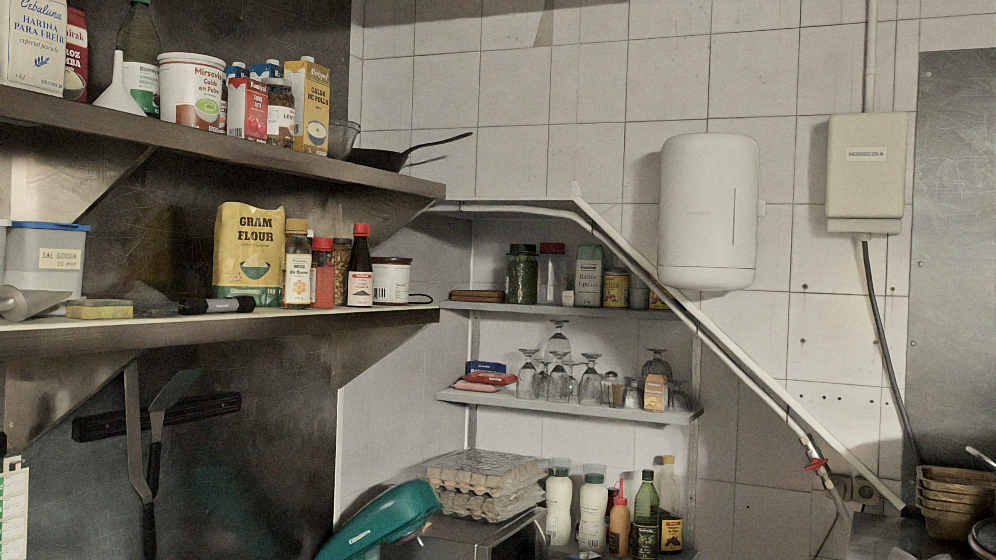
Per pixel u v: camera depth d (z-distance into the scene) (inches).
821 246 78.75
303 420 90.42
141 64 63.36
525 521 99.86
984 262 73.55
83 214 58.46
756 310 80.99
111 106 57.32
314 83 72.11
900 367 76.13
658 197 84.69
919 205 75.53
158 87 64.69
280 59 84.90
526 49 90.25
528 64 90.16
